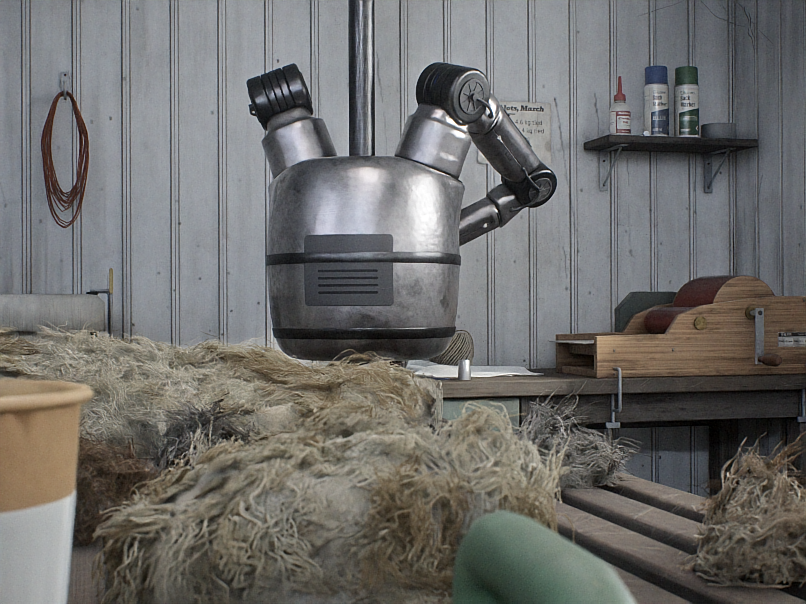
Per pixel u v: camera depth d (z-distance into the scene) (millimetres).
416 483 555
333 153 2438
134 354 1309
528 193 2619
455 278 2357
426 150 2369
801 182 3196
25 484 326
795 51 3220
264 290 3190
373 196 2232
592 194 3420
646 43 3463
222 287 3158
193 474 612
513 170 2576
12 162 3035
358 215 2227
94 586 655
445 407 2769
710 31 3513
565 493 983
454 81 2358
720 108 3520
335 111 3239
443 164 2376
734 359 2953
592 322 3419
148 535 551
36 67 3049
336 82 3240
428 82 2404
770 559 637
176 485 596
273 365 1445
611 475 1010
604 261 3429
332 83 3237
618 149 3403
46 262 3054
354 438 585
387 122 3274
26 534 328
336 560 551
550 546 294
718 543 655
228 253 3167
